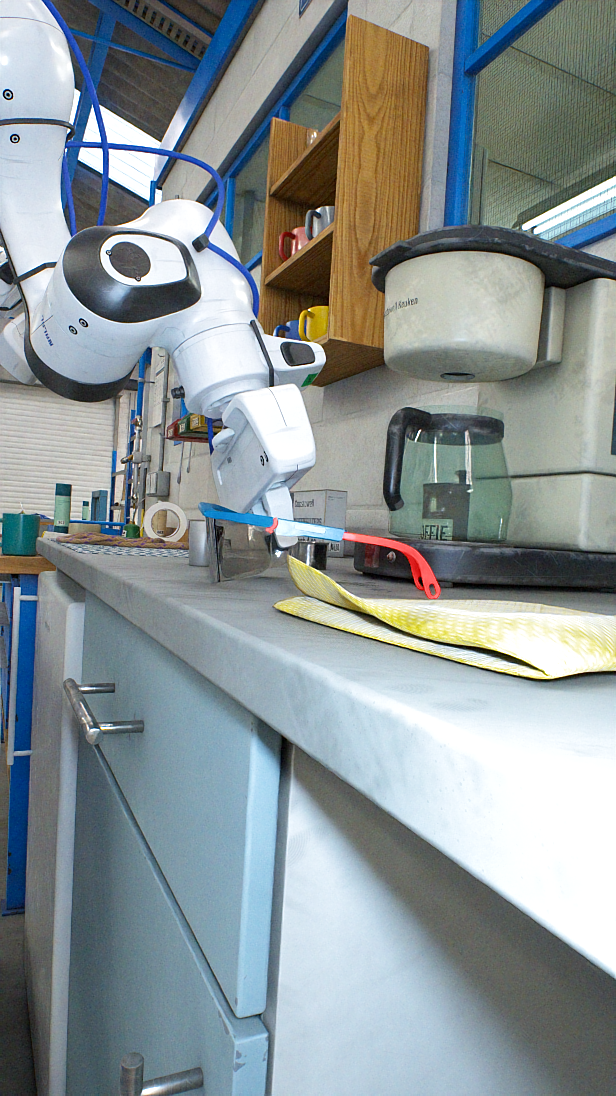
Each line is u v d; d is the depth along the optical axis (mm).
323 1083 348
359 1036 356
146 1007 493
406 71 1261
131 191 6295
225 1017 345
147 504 3365
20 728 1625
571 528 706
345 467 1528
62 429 10275
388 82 1246
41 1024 1017
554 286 718
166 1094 361
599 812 119
